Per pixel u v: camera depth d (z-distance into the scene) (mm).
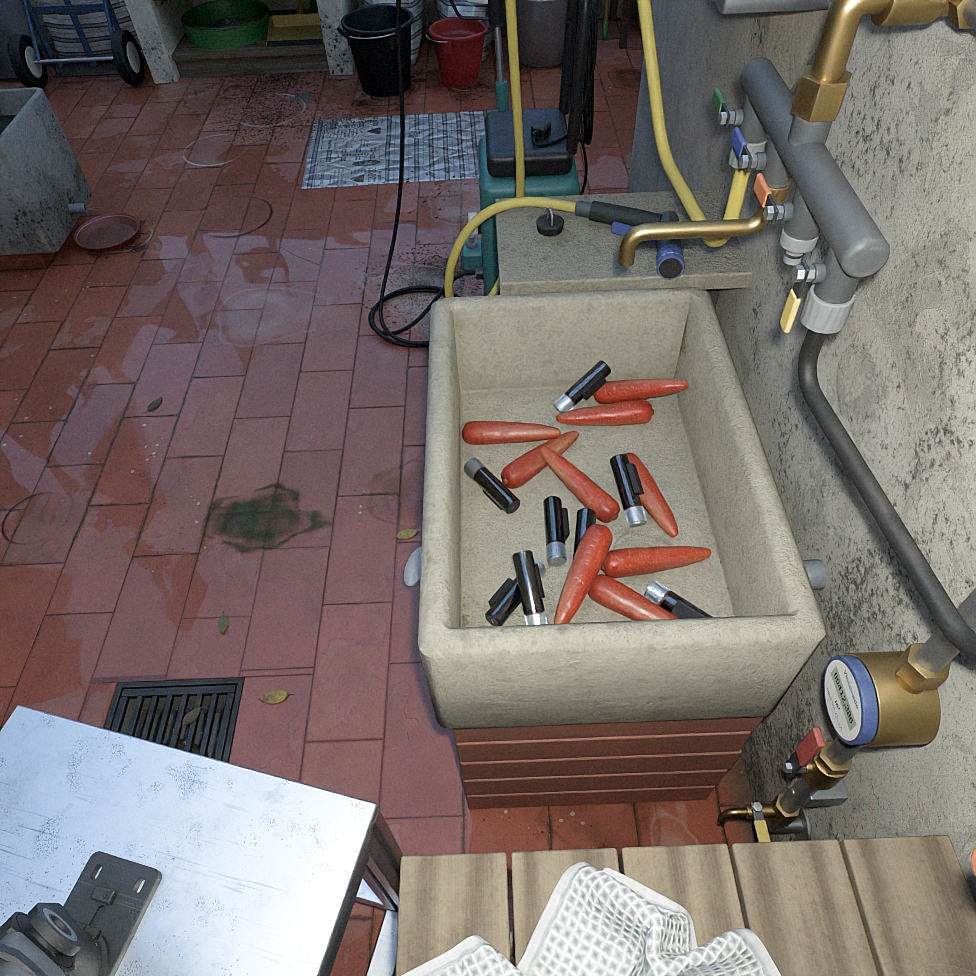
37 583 1584
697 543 1066
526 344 1201
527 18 2991
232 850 725
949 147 650
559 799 1227
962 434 652
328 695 1404
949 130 649
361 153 2721
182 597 1550
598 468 1161
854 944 617
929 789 727
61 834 739
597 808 1261
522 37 3070
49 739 801
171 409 1906
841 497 887
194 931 682
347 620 1503
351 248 2341
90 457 1810
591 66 1688
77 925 621
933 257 682
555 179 1719
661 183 1721
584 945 619
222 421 1873
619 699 882
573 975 606
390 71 2931
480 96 2984
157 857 723
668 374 1261
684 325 1180
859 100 803
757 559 892
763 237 1100
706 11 1328
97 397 1943
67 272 2306
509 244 1222
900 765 779
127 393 1949
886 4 549
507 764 1083
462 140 2759
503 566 1052
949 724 691
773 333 1077
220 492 1726
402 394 1914
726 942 583
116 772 776
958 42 633
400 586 1550
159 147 2803
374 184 2581
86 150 2808
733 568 986
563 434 1175
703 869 656
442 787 1291
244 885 705
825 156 611
